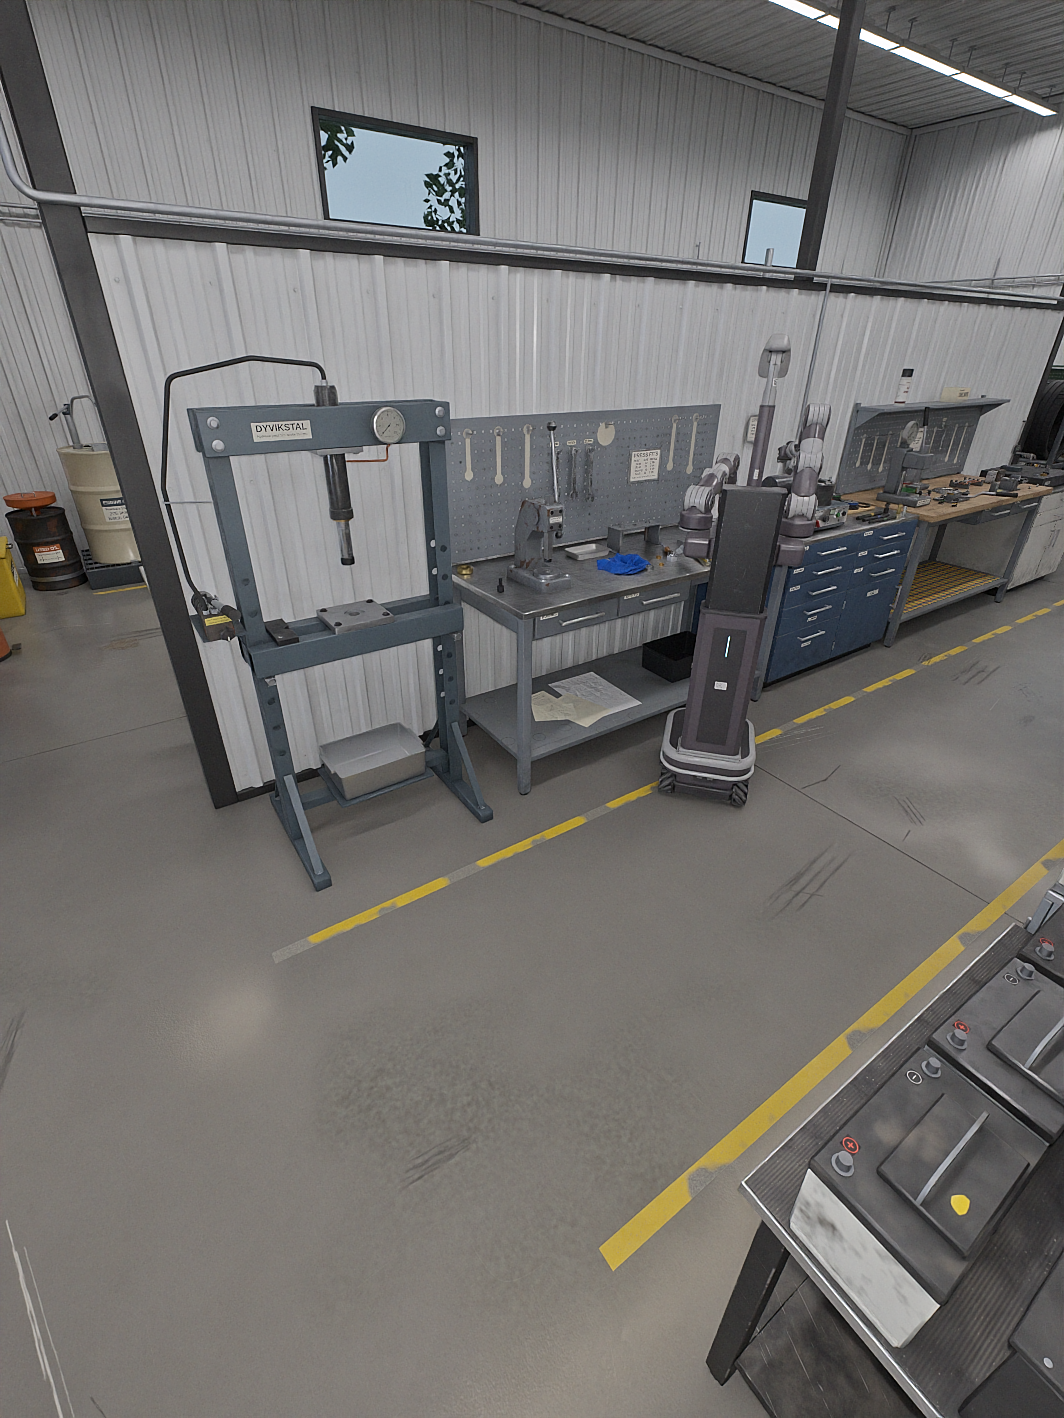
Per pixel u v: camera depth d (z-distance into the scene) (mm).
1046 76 7398
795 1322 1236
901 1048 1153
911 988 2064
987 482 4859
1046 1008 1018
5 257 4764
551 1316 1361
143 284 1966
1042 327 5063
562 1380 1278
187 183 5140
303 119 5394
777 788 2990
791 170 8331
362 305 2332
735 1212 1528
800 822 2778
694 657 2591
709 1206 1538
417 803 2866
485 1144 1652
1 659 4068
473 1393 1261
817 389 3904
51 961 2122
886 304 3937
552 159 6636
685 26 6282
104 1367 1287
